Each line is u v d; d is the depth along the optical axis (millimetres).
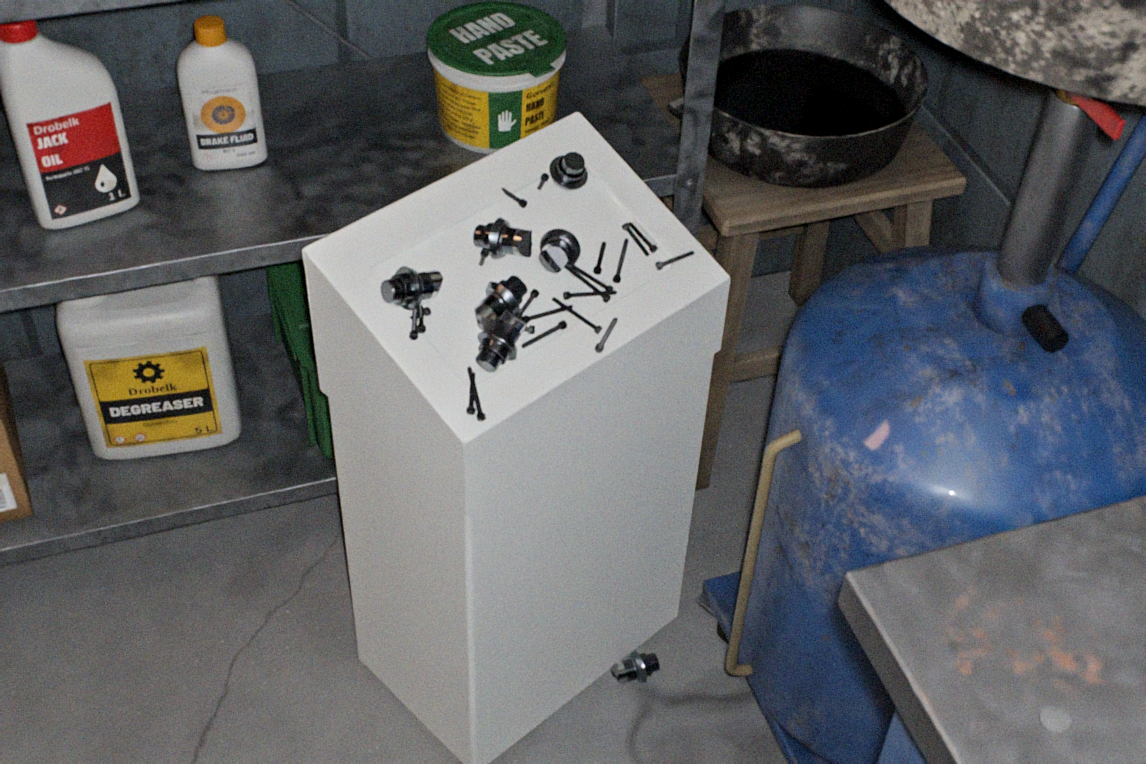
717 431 1918
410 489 1399
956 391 1242
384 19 1780
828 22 1867
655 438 1513
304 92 1740
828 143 1658
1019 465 1220
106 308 1670
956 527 1227
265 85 1748
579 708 1719
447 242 1371
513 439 1312
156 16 1682
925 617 775
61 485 1780
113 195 1536
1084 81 915
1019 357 1260
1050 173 1167
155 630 1776
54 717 1683
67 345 1678
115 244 1522
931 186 1741
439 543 1408
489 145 1652
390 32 1795
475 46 1617
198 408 1774
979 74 1734
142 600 1808
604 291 1386
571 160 1424
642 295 1393
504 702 1598
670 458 1563
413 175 1629
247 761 1652
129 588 1820
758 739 1698
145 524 1753
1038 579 797
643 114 1734
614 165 1467
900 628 769
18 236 1525
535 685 1631
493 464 1310
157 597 1812
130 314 1668
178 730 1677
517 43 1624
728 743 1693
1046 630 772
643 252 1427
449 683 1566
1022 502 1213
